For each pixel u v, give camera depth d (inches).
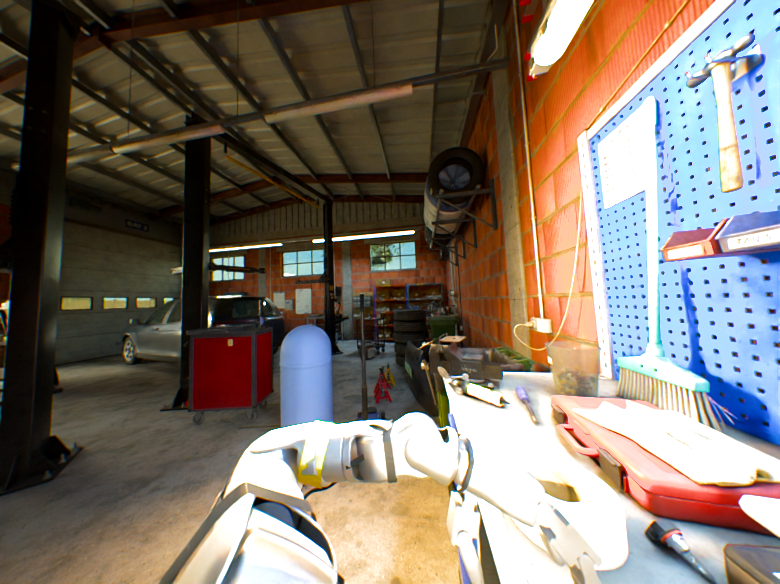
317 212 334.07
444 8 106.55
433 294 282.05
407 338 172.30
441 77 80.78
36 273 72.95
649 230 28.70
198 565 4.83
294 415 74.67
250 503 5.62
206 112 177.12
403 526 50.81
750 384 22.34
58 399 134.04
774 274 20.47
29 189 73.46
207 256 129.84
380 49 126.74
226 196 290.61
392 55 129.31
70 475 70.75
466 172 113.51
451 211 119.58
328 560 5.77
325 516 53.90
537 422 25.79
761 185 20.97
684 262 27.37
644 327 32.71
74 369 204.33
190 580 4.62
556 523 8.48
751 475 14.03
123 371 191.21
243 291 343.05
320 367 78.36
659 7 30.36
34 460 70.16
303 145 217.31
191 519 54.43
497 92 86.15
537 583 11.58
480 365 37.51
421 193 294.89
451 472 9.53
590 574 8.06
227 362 98.19
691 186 26.29
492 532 14.20
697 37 25.07
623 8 35.38
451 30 115.90
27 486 66.10
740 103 22.04
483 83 99.80
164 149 216.24
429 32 117.63
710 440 18.16
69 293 233.36
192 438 88.45
